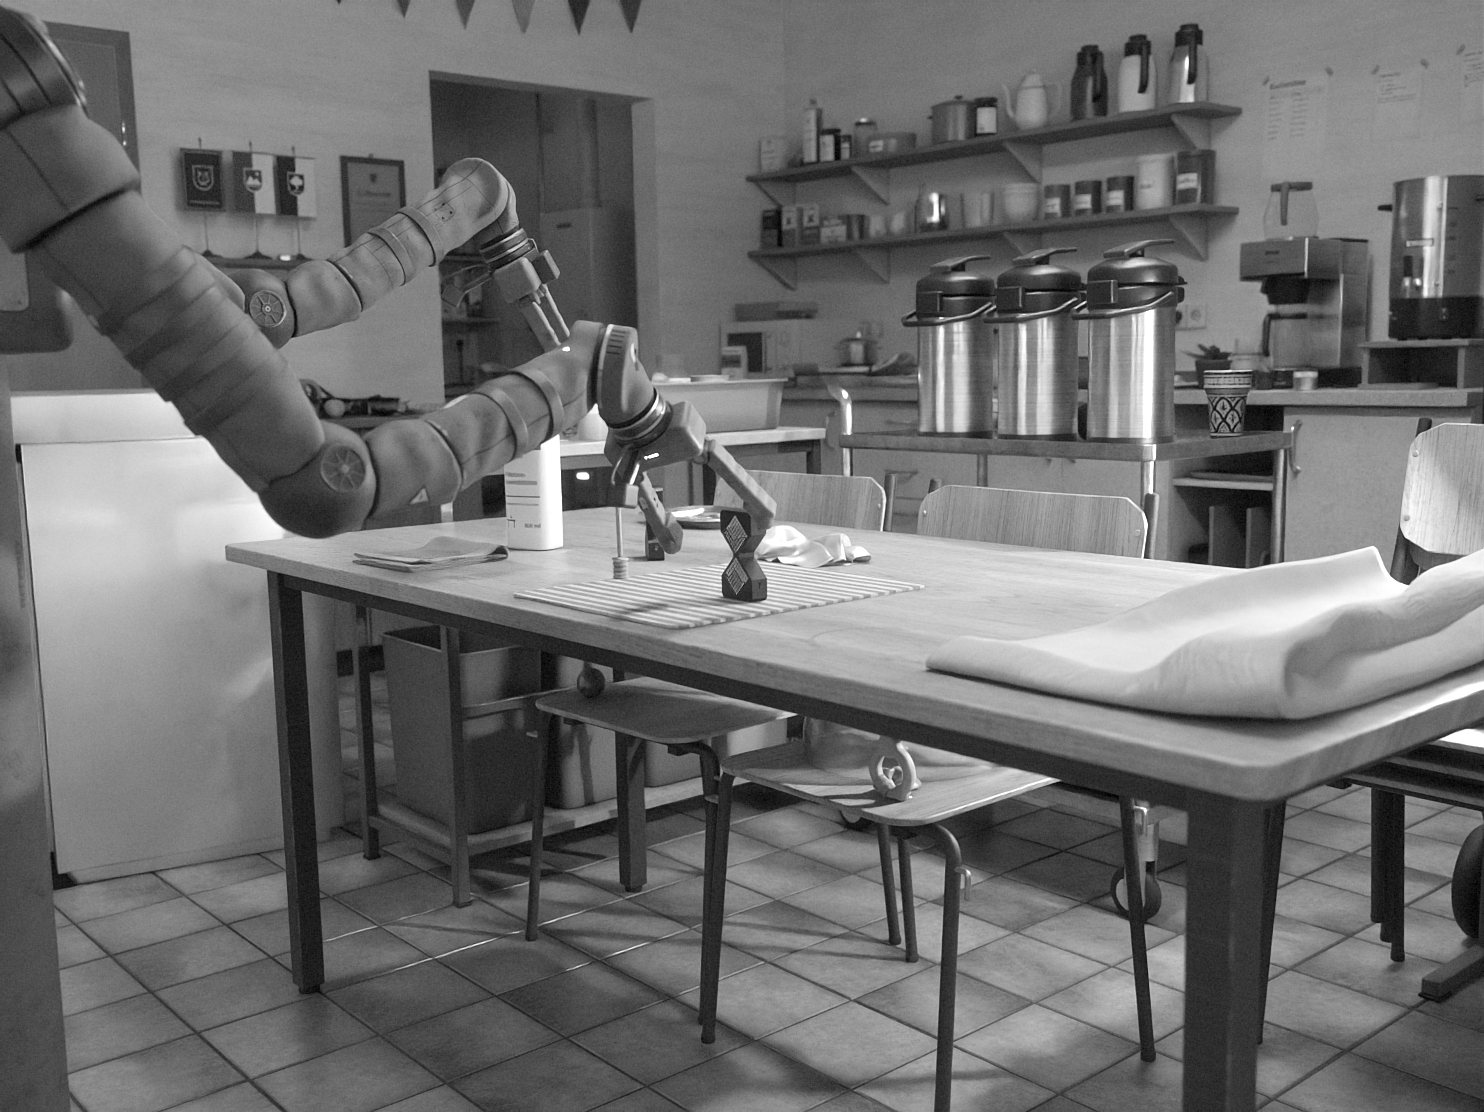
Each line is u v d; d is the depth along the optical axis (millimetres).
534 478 2146
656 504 1598
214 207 4655
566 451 2813
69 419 2819
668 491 6053
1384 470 3865
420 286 5237
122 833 2935
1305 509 4043
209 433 1173
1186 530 4448
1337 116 4458
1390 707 1125
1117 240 5088
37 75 1069
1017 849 3028
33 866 1348
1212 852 1062
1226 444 2625
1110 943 2539
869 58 5878
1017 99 5137
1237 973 1066
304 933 2376
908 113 5752
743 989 2380
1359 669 1142
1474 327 3964
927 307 2895
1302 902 2713
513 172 7924
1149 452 2485
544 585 1824
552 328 1973
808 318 5863
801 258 6294
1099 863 2937
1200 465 4465
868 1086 2057
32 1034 1352
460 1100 2041
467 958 2527
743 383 3149
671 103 5885
